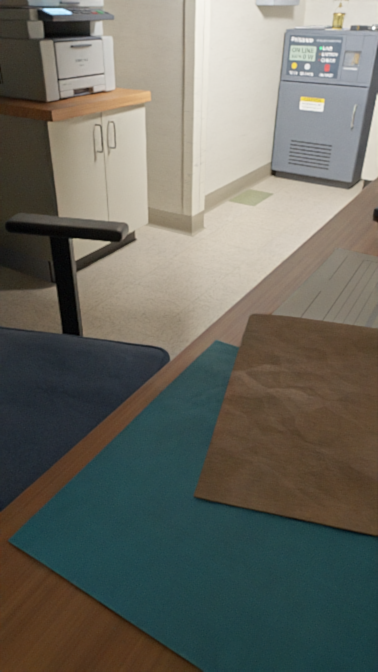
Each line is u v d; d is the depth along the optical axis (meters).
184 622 0.268
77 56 1.971
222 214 2.984
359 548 0.306
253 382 0.437
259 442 0.377
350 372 0.452
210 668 0.249
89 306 2.057
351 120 3.169
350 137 3.216
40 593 0.281
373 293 0.578
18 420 0.804
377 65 3.062
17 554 0.301
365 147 3.389
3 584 0.286
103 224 0.951
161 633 0.263
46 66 1.864
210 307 2.061
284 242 2.639
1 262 2.354
